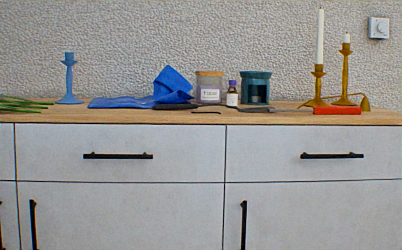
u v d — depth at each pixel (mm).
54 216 1360
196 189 1400
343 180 1460
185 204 1402
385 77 1927
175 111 1474
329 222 1461
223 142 1394
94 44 1779
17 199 1350
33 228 1313
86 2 1758
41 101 1654
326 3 1864
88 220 1374
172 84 1650
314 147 1428
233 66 1849
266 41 1853
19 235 1356
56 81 1777
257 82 1678
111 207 1377
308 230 1456
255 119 1398
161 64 1817
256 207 1428
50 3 1742
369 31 1882
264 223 1436
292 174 1429
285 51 1866
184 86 1648
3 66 1746
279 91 1881
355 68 1907
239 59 1849
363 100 1602
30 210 1308
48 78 1772
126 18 1782
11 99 1698
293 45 1867
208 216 1414
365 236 1482
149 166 1377
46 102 1627
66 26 1759
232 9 1825
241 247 1393
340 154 1397
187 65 1829
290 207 1440
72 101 1592
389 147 1457
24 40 1745
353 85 1914
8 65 1748
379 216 1480
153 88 1823
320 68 1688
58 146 1340
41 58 1761
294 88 1887
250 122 1397
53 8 1745
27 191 1343
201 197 1405
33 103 1546
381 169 1462
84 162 1354
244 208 1378
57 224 1364
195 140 1384
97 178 1363
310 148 1427
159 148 1375
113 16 1776
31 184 1343
